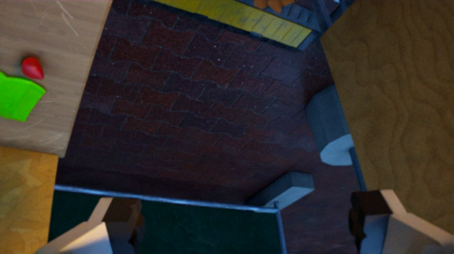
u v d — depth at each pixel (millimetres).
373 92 976
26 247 483
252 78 1858
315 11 1301
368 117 977
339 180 3123
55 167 563
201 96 1946
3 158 529
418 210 790
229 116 2130
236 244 2608
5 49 375
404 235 113
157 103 1961
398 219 114
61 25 358
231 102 2016
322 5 1294
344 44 1111
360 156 978
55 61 400
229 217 2703
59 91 445
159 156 2459
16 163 536
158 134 2224
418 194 798
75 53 394
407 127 859
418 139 825
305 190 2875
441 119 779
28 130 510
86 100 1879
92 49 392
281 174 2889
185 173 2715
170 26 1518
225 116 2126
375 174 921
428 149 796
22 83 416
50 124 503
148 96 1902
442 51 802
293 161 2713
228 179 2876
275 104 2069
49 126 507
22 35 362
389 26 959
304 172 2901
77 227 120
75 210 2214
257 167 2740
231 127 2233
